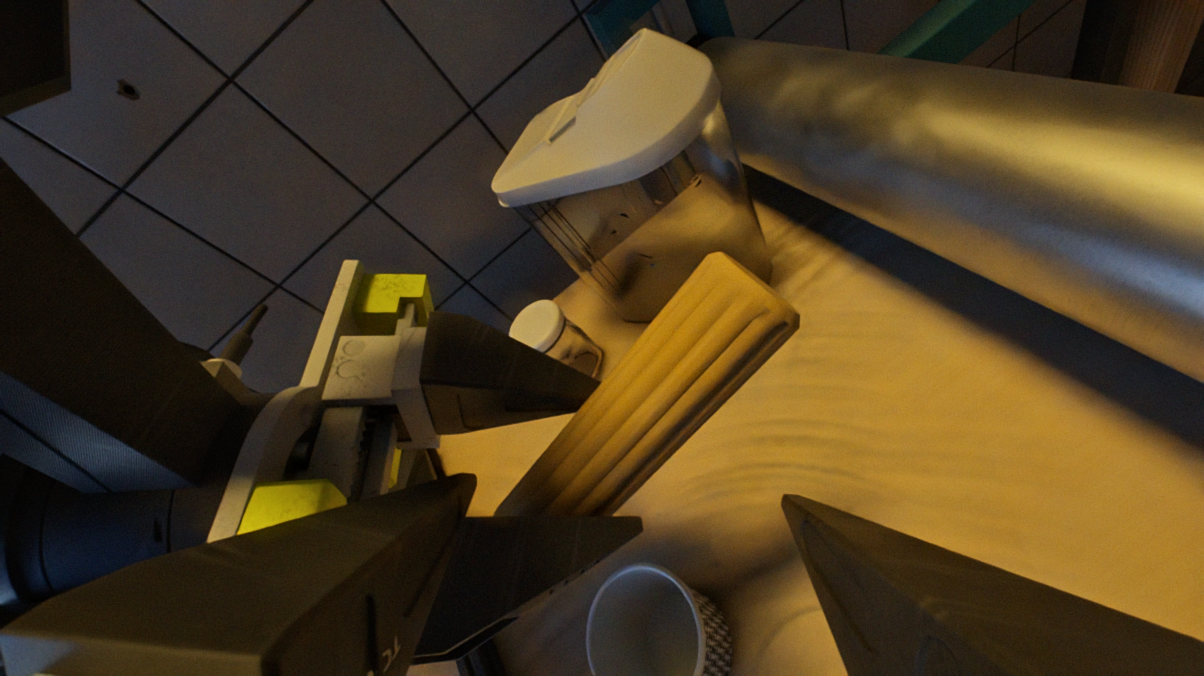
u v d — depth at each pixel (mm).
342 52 403
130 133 381
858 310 296
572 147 251
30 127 355
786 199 387
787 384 294
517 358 135
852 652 65
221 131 403
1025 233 177
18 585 87
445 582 91
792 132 279
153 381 88
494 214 546
